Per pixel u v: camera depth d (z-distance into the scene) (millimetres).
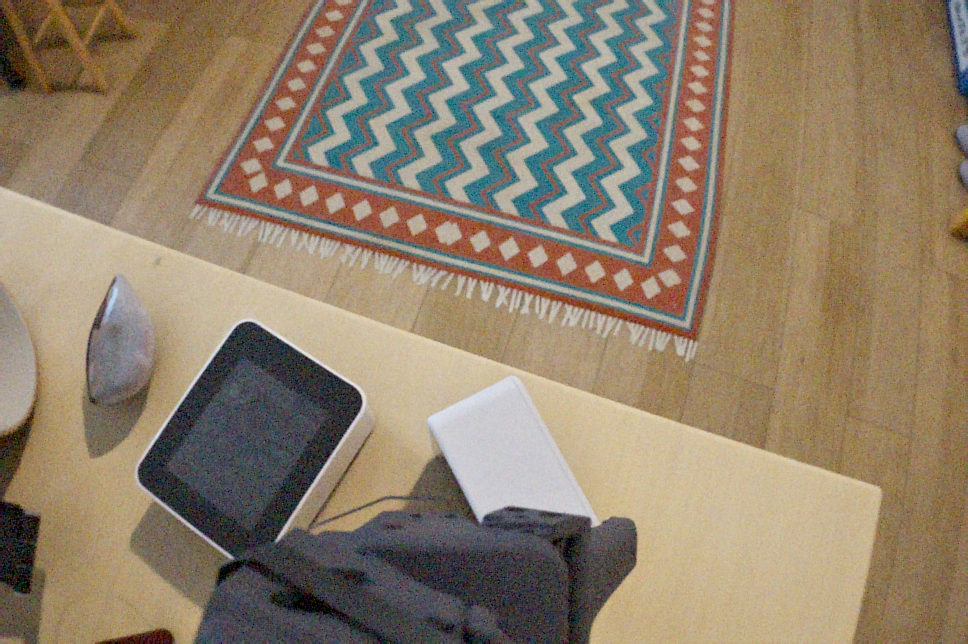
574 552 152
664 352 1268
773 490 330
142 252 358
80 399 326
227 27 1513
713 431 1217
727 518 324
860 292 1345
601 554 161
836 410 1244
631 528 188
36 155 1359
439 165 1381
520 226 1338
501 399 242
